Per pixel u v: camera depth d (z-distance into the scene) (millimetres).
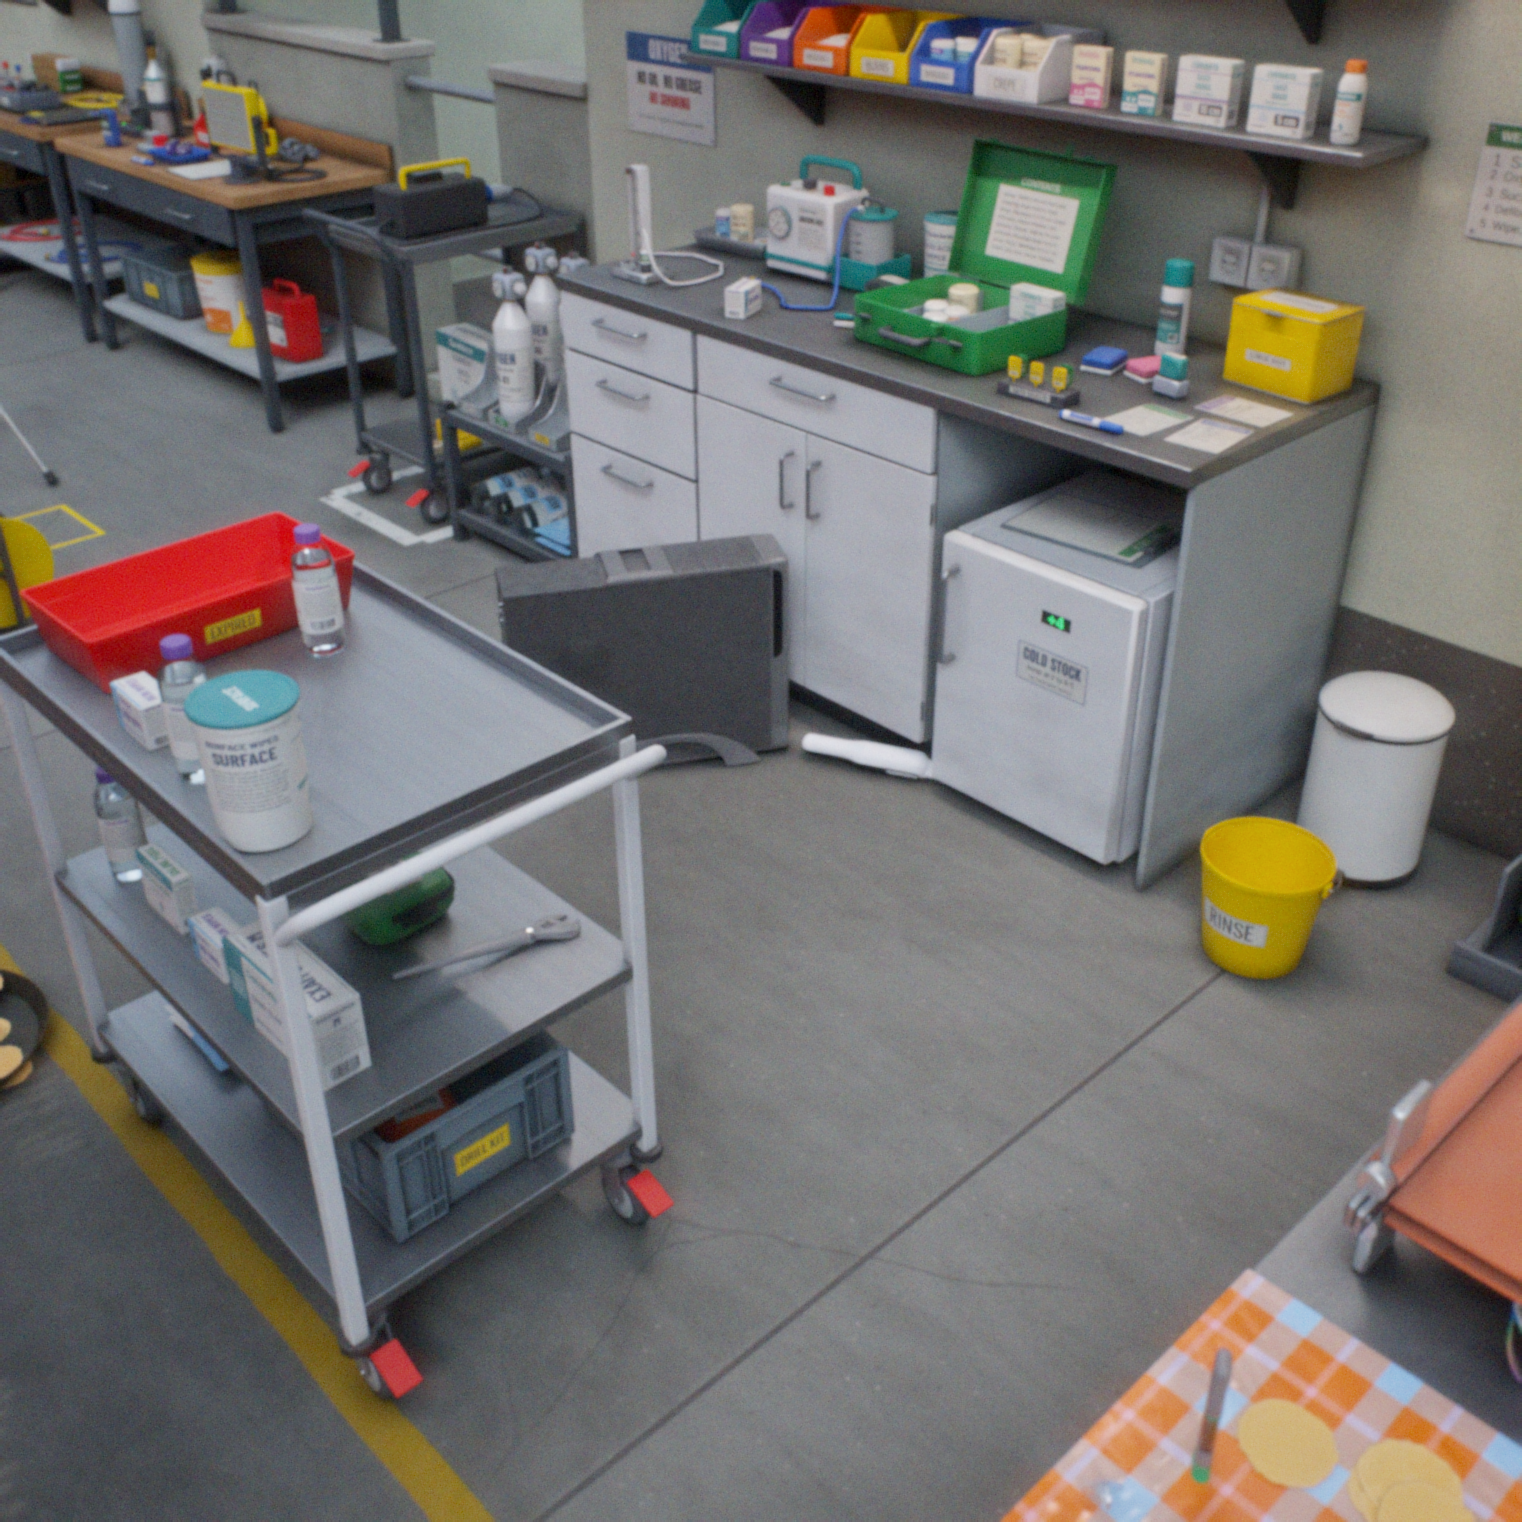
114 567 2291
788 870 3255
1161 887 3199
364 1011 2124
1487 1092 1572
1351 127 2801
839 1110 2661
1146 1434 1346
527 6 6960
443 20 6709
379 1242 2167
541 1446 2121
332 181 5291
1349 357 3039
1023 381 3060
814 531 3496
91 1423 2154
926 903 3156
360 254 5795
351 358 4811
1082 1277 2359
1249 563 2997
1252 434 2871
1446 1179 1441
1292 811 3436
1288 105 2865
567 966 2204
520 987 2166
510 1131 2244
